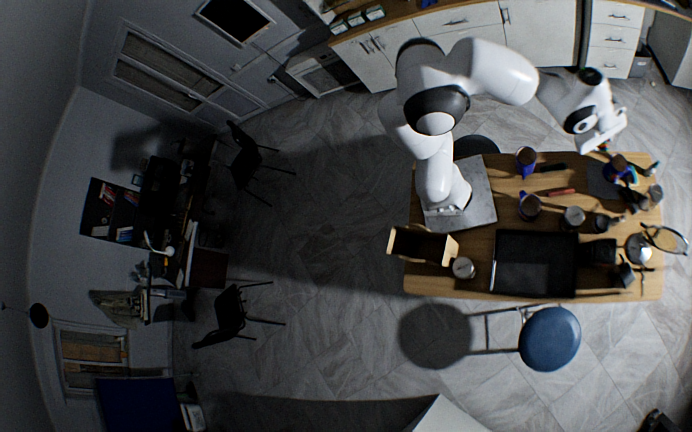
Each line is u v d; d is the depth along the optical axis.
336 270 2.167
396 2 1.452
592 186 0.711
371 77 2.077
